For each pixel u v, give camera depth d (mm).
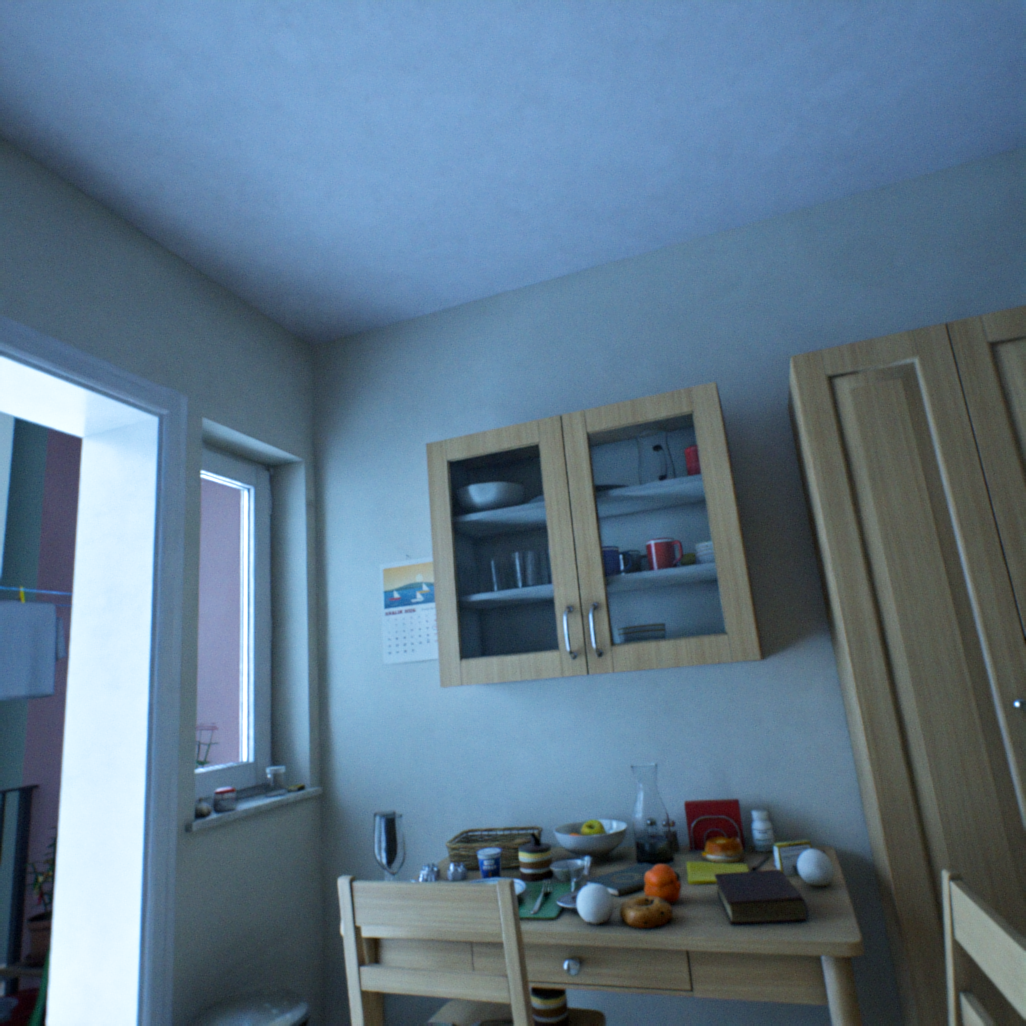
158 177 1886
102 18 1444
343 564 2607
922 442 1635
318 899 2364
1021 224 2021
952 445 1608
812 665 1993
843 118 1889
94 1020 1723
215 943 1935
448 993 1366
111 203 1967
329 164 1893
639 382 2336
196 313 2257
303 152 1844
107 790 1844
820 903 1445
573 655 1896
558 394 2431
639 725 2128
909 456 1636
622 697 2161
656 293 2375
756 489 2139
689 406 1931
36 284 1740
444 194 2047
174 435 2069
